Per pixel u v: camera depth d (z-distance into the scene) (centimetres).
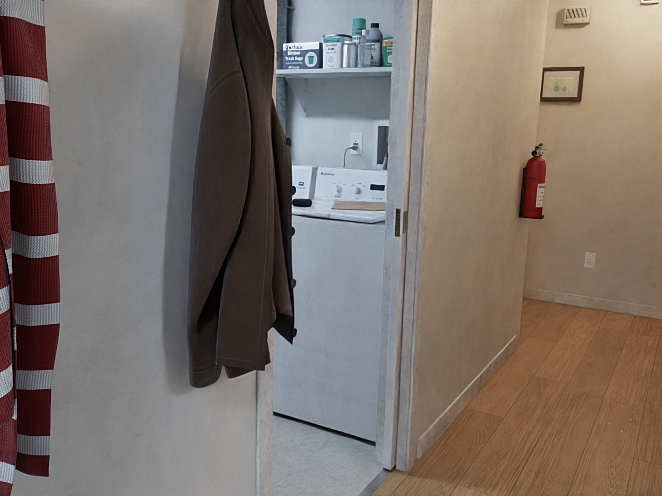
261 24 111.2
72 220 97.8
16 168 80.2
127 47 103.2
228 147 109.2
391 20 311.4
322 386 266.1
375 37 298.4
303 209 262.6
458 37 235.5
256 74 112.3
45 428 90.4
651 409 300.2
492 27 269.7
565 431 275.4
